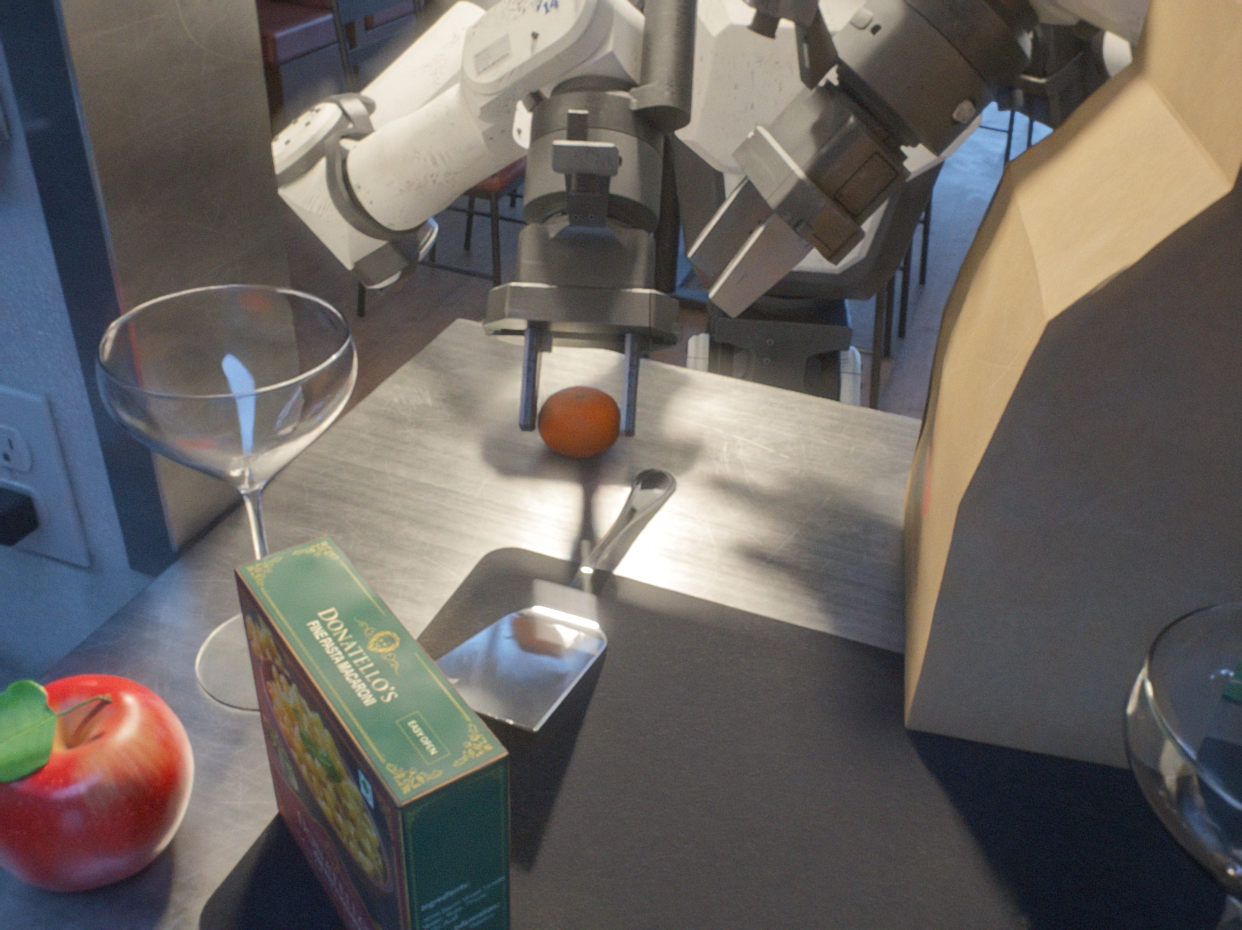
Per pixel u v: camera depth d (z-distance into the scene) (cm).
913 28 58.8
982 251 57.2
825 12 89.2
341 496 67.7
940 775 51.3
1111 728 50.9
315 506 66.8
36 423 61.0
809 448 74.3
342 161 85.1
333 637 38.2
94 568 66.9
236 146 59.3
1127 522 46.3
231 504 66.3
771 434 75.5
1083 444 44.8
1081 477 45.6
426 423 74.9
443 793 33.4
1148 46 52.2
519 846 47.2
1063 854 48.0
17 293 57.3
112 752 42.1
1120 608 48.2
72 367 58.6
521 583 61.2
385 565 62.5
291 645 37.8
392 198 82.4
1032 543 47.2
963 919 45.2
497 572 61.9
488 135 77.4
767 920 44.8
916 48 58.9
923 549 55.7
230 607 59.2
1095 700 50.5
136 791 42.3
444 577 61.9
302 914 44.2
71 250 53.8
